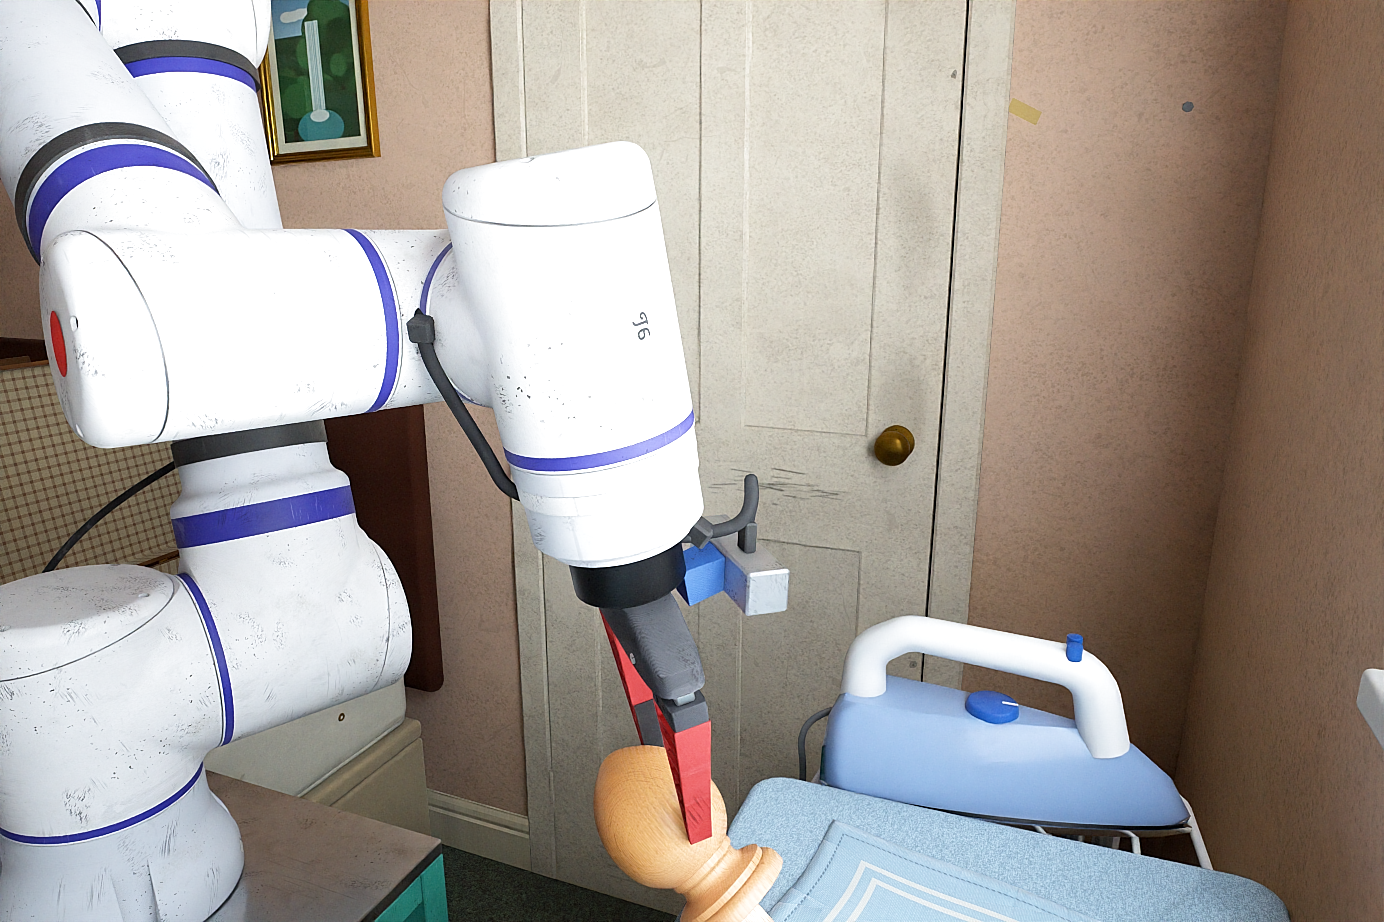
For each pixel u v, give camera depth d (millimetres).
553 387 408
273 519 771
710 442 1469
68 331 373
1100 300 1218
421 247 475
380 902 772
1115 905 577
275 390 424
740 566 483
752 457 1447
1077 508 1292
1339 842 642
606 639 1649
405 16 1522
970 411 1298
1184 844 1197
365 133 1602
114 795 685
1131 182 1171
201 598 747
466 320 427
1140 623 1294
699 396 1462
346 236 458
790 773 1566
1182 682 1290
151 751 704
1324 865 666
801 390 1400
